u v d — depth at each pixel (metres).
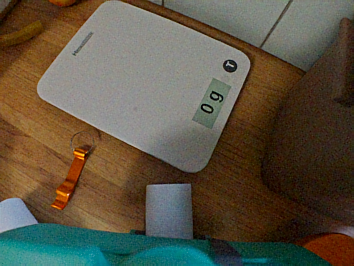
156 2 0.273
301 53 0.240
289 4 0.194
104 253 0.107
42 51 0.248
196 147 0.210
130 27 0.244
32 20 0.261
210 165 0.224
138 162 0.220
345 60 0.100
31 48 0.249
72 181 0.207
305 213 0.216
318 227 0.213
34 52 0.247
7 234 0.084
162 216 0.166
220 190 0.218
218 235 0.205
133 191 0.211
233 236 0.206
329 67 0.148
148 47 0.238
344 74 0.097
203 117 0.218
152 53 0.236
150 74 0.228
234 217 0.211
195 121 0.217
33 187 0.205
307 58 0.242
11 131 0.219
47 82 0.218
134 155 0.221
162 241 0.131
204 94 0.226
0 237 0.079
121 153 0.221
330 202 0.134
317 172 0.121
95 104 0.215
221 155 0.228
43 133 0.221
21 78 0.237
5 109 0.225
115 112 0.214
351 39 0.105
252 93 0.251
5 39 0.238
